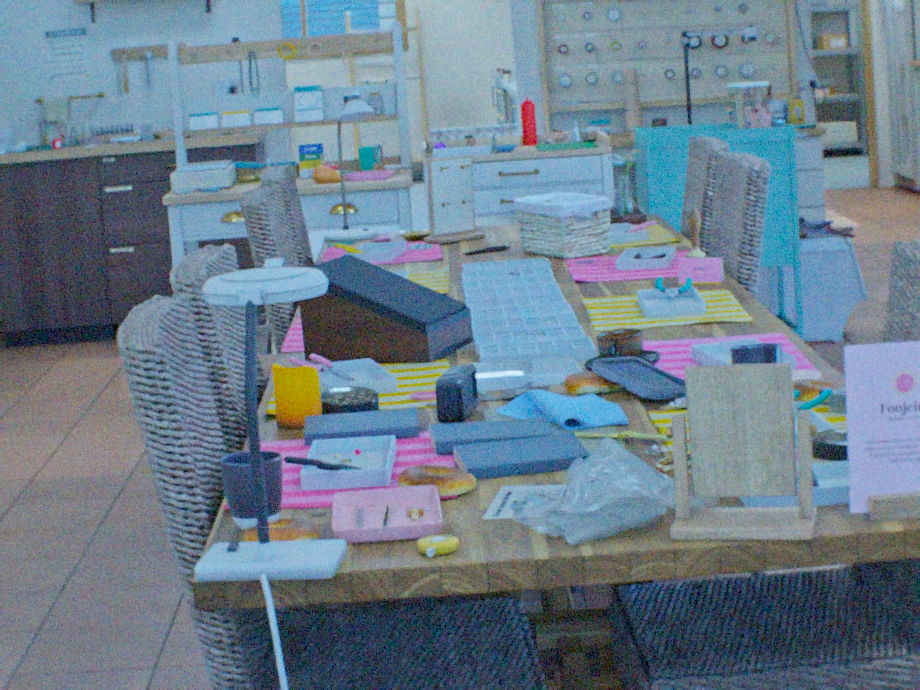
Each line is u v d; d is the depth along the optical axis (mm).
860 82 15777
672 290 4262
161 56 9338
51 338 9069
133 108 9396
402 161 7548
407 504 2661
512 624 3030
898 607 2910
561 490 2695
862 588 3083
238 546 2414
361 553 2450
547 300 4243
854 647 2819
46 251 8934
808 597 3059
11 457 6676
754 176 4557
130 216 8915
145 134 8871
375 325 3727
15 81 9358
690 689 2766
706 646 2867
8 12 9297
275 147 9447
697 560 2384
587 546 2413
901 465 2435
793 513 2433
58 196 8891
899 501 2418
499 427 3002
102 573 5178
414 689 2770
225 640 2695
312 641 3012
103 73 9362
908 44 12633
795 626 2921
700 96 9428
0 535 5633
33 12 9301
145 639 4595
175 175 7215
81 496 6054
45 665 4437
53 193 8888
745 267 4593
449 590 2384
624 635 2989
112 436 6917
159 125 9414
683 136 7129
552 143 7472
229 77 9382
